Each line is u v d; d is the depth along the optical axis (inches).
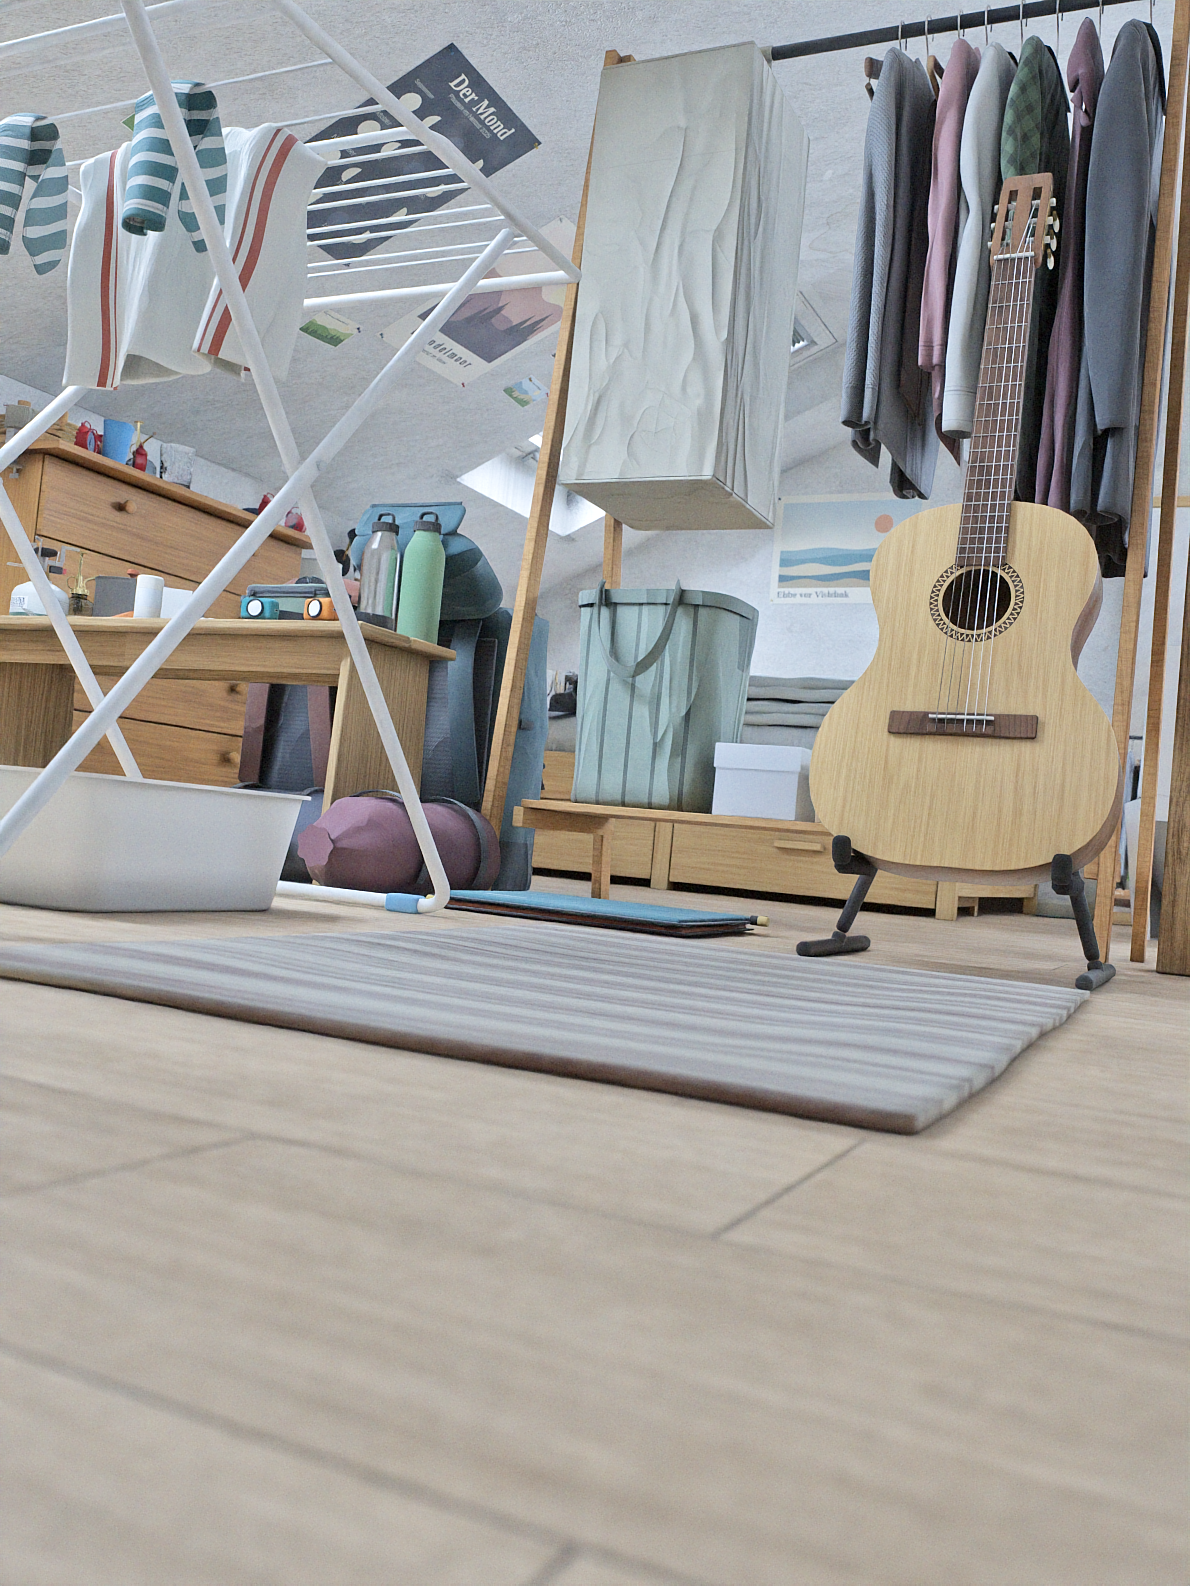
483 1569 8.78
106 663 96.13
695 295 91.27
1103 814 61.72
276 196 60.58
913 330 86.48
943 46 124.80
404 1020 30.02
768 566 206.87
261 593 97.17
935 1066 30.53
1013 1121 26.79
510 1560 8.92
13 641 100.30
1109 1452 11.49
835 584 202.01
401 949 47.10
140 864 55.43
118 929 48.32
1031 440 88.07
